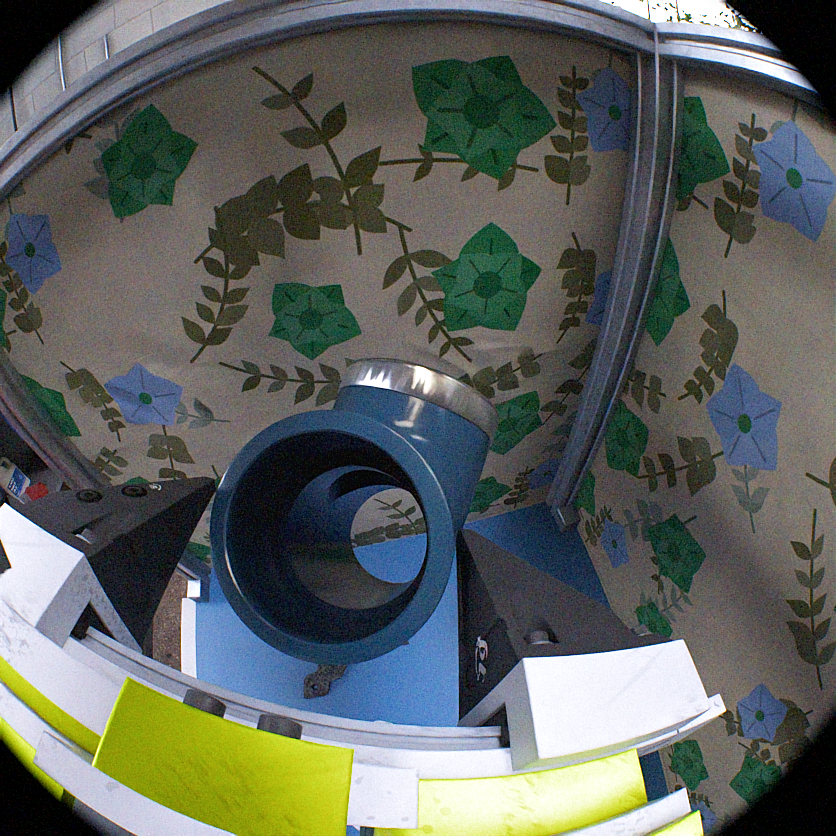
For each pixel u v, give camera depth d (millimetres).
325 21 99
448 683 382
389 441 106
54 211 134
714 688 192
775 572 151
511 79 152
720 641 200
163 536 81
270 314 245
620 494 376
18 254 138
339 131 167
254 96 138
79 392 240
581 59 138
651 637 60
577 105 165
